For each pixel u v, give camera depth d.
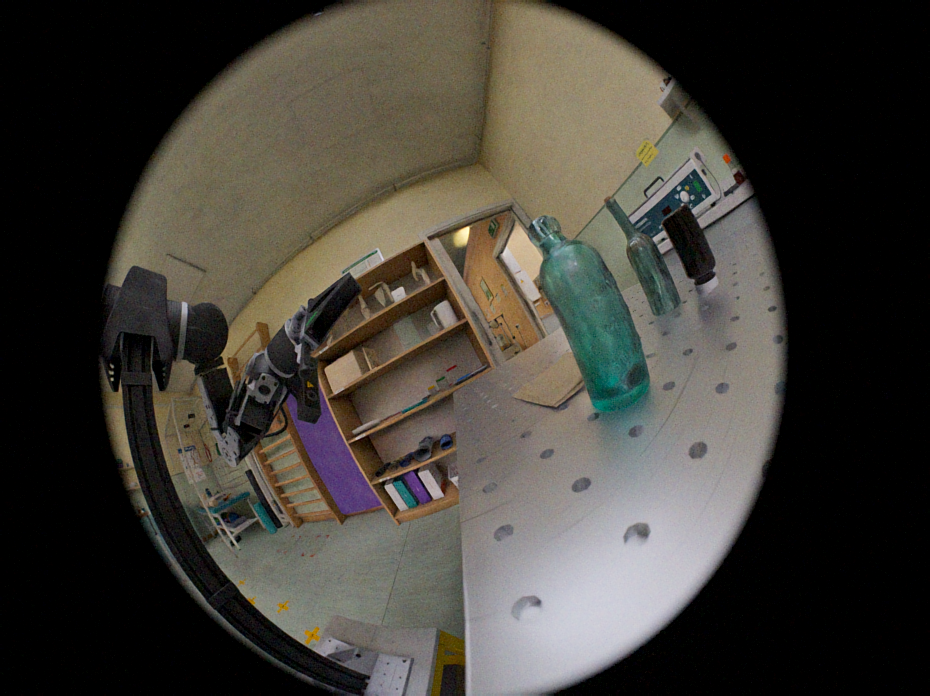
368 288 1.530
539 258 3.520
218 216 0.670
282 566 0.626
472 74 0.630
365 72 0.416
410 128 1.119
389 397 1.581
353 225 1.772
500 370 0.682
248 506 1.504
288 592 0.358
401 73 0.524
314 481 1.402
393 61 0.390
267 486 1.468
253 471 1.443
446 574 0.586
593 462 0.088
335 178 1.278
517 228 3.596
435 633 0.116
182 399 0.857
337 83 0.407
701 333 0.071
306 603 0.319
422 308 1.636
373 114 0.822
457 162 1.692
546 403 0.211
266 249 1.427
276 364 0.190
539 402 0.227
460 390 0.751
